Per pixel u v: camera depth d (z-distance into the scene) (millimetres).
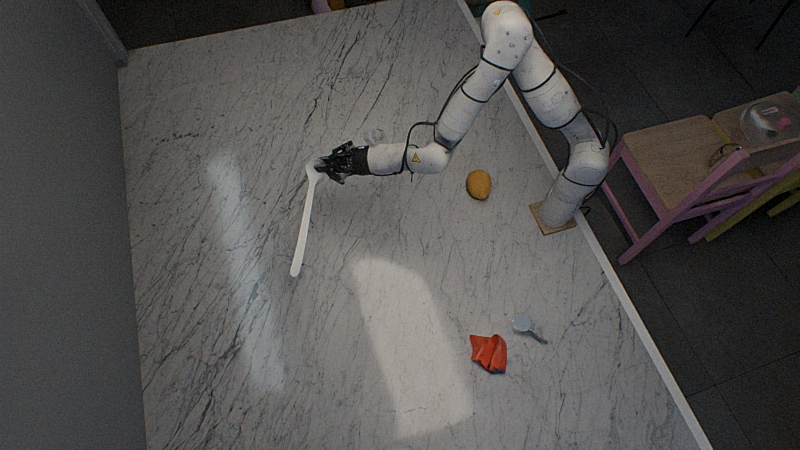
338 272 1346
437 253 1382
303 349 1247
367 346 1255
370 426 1168
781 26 2941
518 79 1023
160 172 1476
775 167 1896
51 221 993
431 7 1850
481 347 1227
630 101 2629
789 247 2251
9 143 923
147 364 1218
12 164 914
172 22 2795
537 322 1299
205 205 1429
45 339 868
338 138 1555
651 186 1852
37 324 857
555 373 1239
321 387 1206
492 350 1231
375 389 1207
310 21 1795
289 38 1752
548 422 1185
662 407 1209
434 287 1335
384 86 1662
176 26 2781
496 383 1223
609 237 2246
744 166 1597
